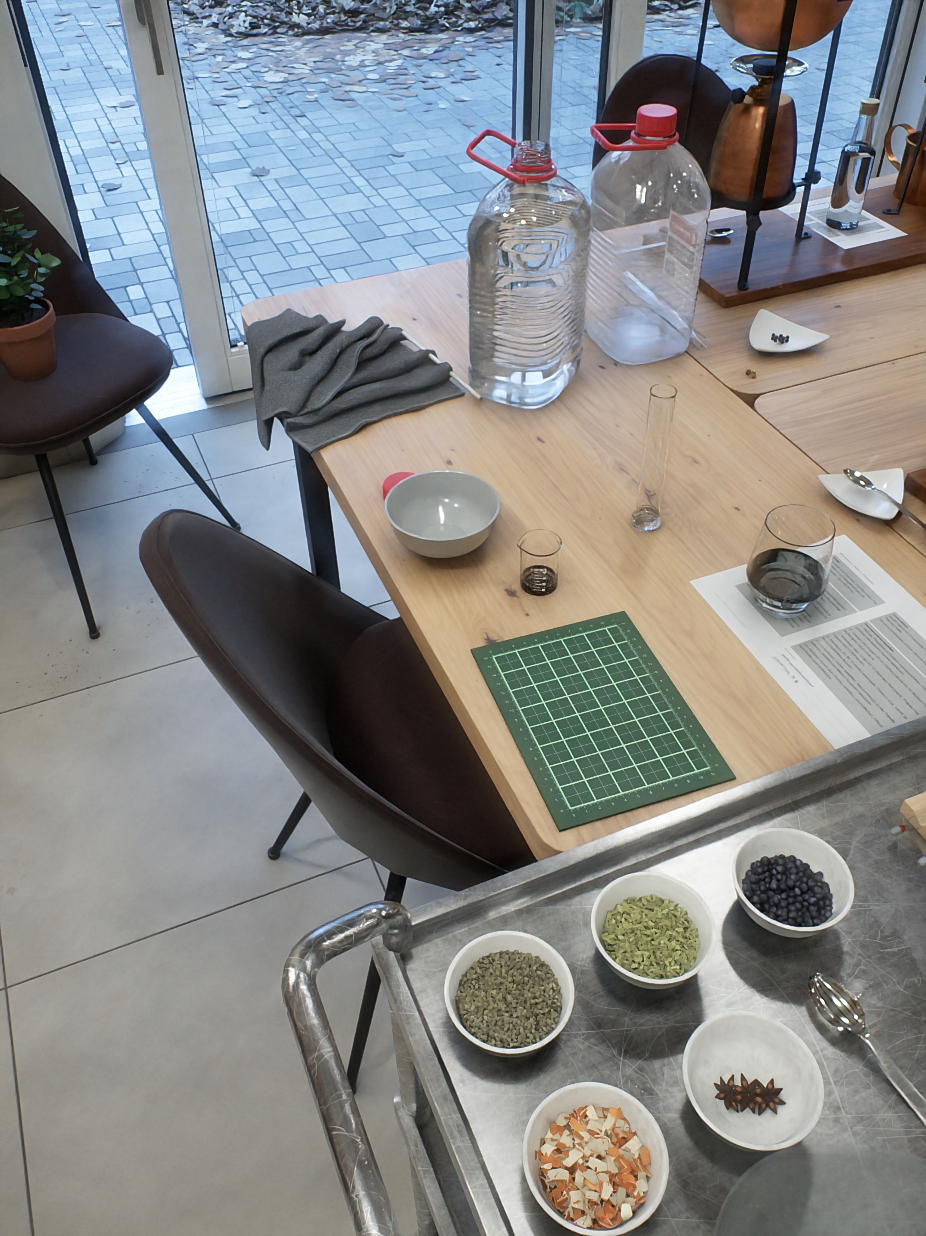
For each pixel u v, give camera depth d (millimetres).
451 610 1138
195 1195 1406
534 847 946
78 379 2032
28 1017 1590
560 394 1457
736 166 1595
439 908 747
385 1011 1590
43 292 2210
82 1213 1392
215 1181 1418
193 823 1847
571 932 756
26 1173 1431
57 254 2198
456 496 1239
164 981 1630
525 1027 680
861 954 741
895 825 820
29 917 1715
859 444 1359
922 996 717
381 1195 561
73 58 5222
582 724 1013
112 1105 1493
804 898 754
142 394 2070
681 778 964
